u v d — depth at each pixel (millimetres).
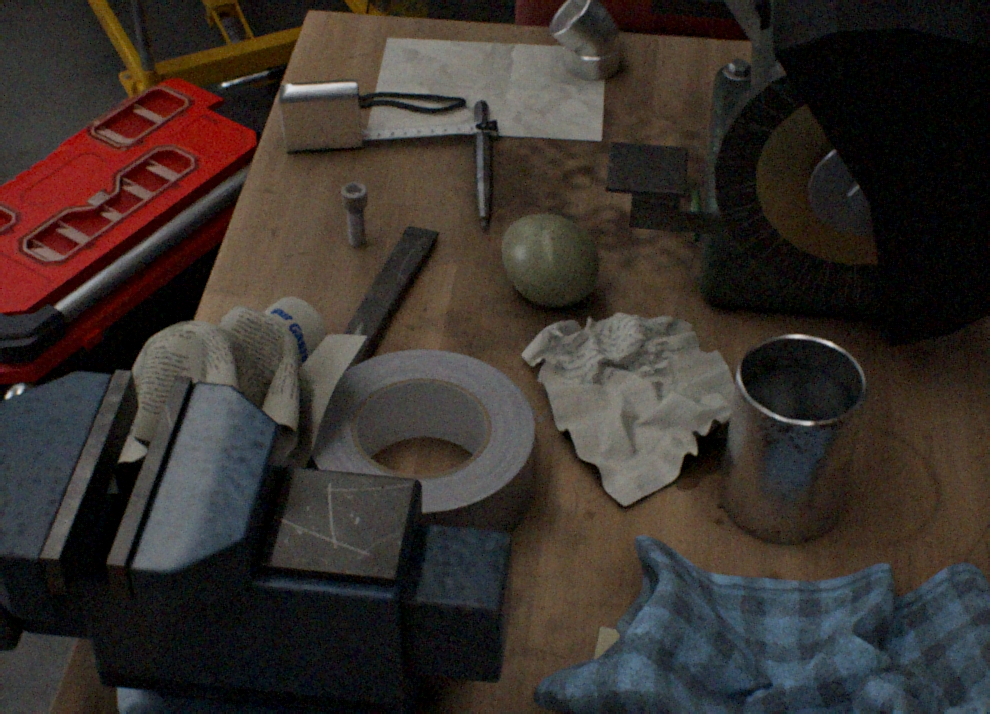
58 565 784
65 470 824
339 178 1259
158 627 845
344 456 989
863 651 881
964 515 1020
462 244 1204
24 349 2050
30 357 2060
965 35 901
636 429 1069
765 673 926
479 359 1118
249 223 1221
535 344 1104
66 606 866
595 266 1126
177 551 787
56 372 2131
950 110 925
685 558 978
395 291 1149
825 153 979
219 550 789
